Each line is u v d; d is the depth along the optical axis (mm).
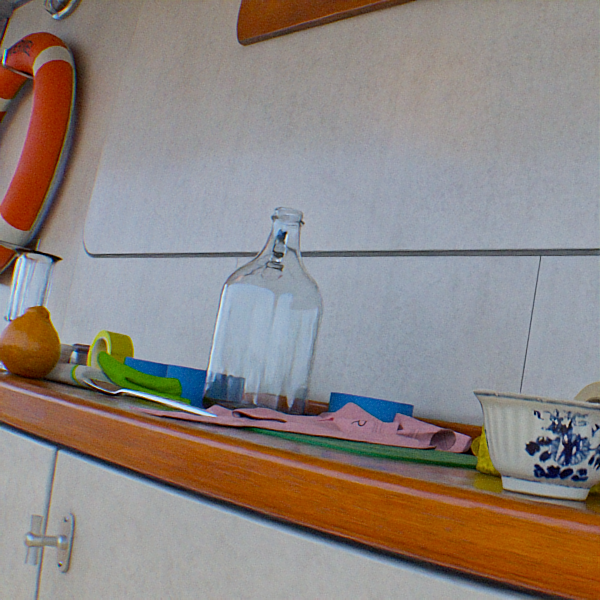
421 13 1424
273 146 1569
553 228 1170
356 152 1431
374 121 1424
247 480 524
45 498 696
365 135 1428
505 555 408
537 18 1275
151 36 1973
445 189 1297
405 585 453
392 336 1298
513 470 456
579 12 1233
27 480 721
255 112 1630
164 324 1657
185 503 576
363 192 1398
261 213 1542
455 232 1266
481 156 1272
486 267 1227
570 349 1119
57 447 707
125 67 2015
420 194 1324
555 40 1246
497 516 416
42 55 2125
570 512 400
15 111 2425
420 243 1300
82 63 2198
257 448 529
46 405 700
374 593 464
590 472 456
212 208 1638
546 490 454
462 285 1244
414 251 1309
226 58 1742
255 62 1673
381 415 1107
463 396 1198
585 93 1193
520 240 1197
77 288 1911
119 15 2132
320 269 1424
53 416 689
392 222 1344
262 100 1626
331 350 1365
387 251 1340
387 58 1444
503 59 1294
